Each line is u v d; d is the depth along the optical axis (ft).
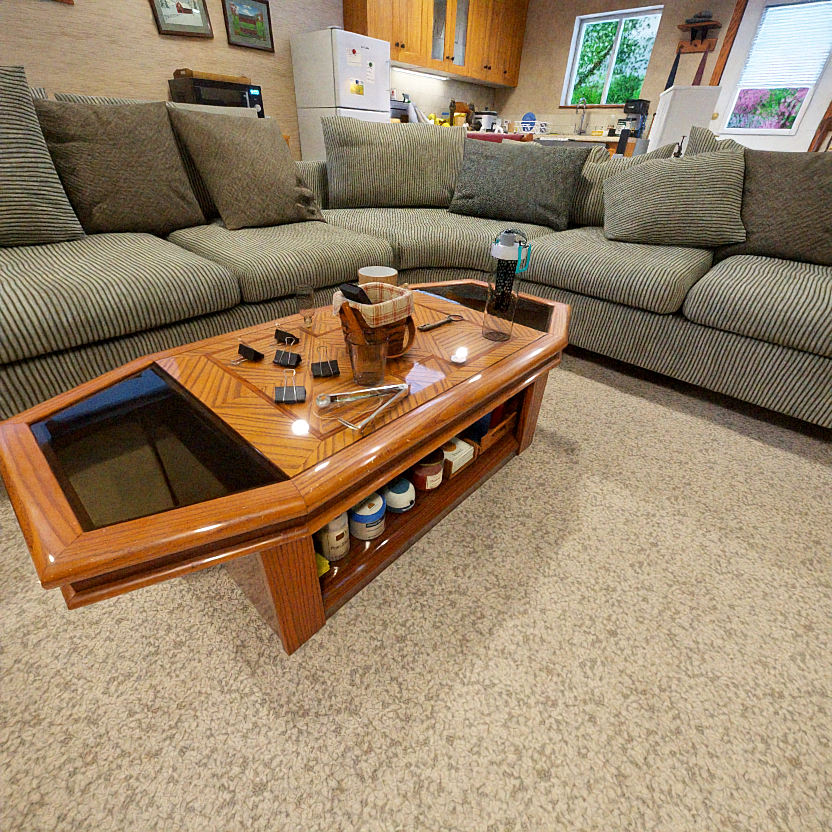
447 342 3.189
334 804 1.943
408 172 7.222
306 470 1.912
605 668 2.500
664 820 1.942
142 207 4.944
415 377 2.699
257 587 2.361
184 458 2.333
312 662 2.463
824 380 4.058
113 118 4.741
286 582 2.132
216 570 2.952
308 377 2.642
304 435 2.131
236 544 1.781
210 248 4.729
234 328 4.426
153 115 5.039
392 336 2.866
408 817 1.916
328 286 5.239
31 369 3.313
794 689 2.443
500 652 2.554
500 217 6.986
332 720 2.222
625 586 2.975
